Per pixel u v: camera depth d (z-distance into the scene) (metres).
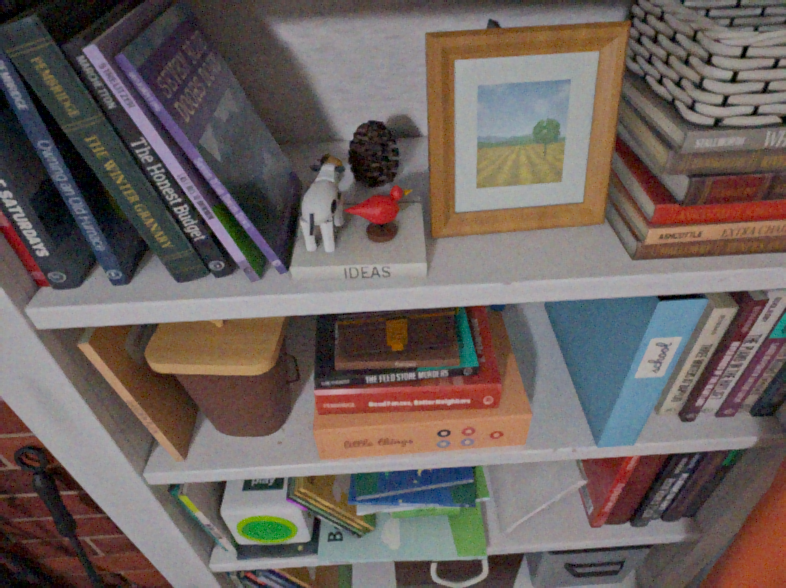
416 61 0.589
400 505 0.708
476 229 0.476
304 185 0.565
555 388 0.690
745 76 0.351
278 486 0.758
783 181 0.403
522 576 1.066
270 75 0.591
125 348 0.538
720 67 0.350
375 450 0.614
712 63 0.355
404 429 0.588
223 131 0.422
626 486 0.749
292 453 0.630
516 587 1.051
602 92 0.435
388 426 0.582
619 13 0.565
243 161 0.439
